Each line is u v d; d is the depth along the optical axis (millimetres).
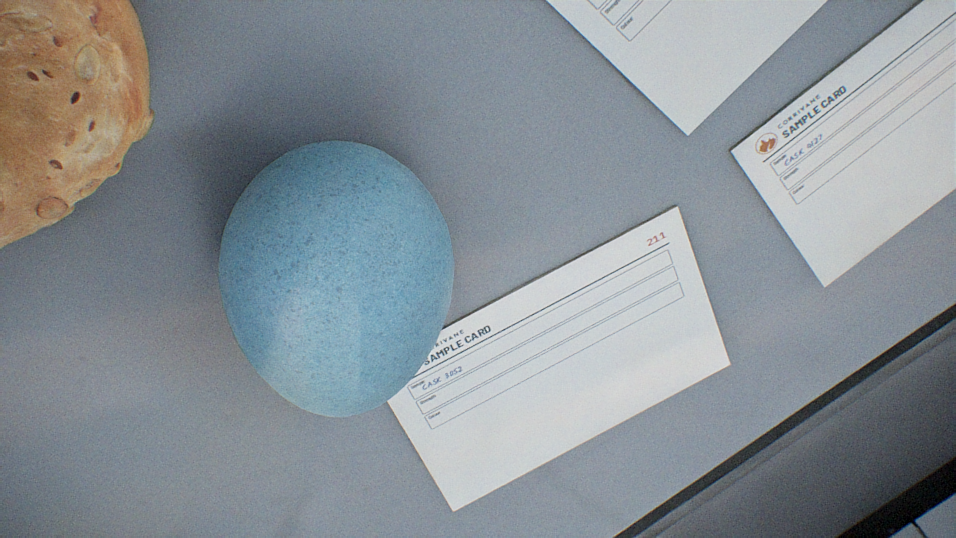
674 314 443
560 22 368
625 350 445
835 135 422
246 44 341
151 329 380
